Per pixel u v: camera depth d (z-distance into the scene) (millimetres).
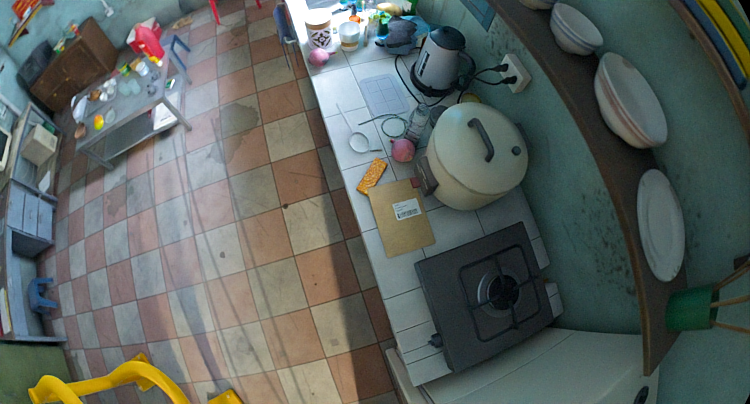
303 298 1541
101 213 1665
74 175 1762
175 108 1593
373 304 1535
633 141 292
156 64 1487
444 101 956
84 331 1397
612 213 507
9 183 958
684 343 249
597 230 571
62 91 1733
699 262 238
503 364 697
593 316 615
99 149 1823
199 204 1686
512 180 650
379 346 1471
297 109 1865
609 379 332
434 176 748
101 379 926
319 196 1700
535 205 826
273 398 1376
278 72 1961
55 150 1741
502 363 707
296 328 1495
